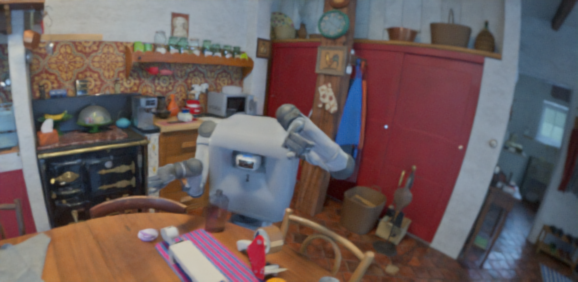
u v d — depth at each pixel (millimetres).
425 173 2060
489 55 1312
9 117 1775
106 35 2265
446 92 1767
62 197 1929
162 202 1297
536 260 1436
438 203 1960
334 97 2184
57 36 2036
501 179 1529
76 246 947
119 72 2440
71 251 916
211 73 2966
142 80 2584
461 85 1630
